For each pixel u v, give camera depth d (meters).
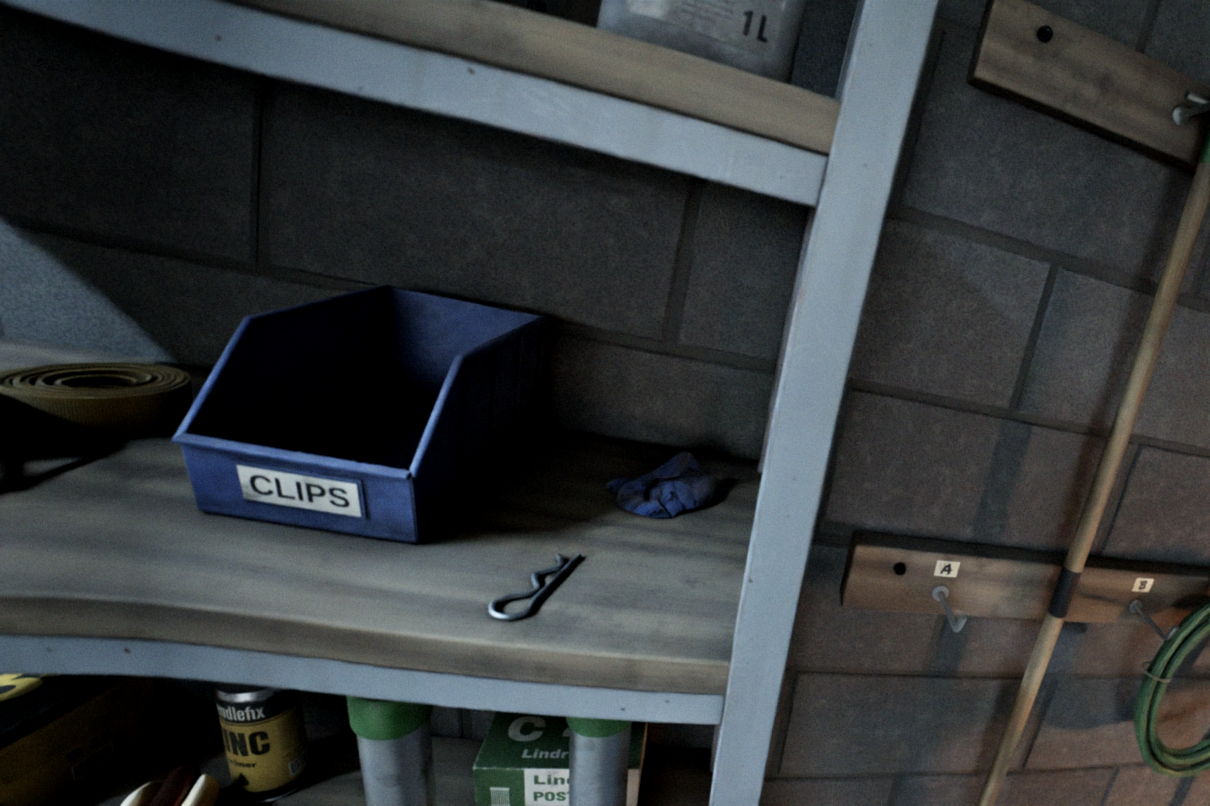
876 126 0.304
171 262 0.458
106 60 0.405
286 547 0.330
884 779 0.901
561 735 0.641
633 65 0.265
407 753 0.393
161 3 0.201
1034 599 0.821
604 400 0.622
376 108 0.480
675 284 0.614
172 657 0.273
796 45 0.365
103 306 0.450
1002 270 0.707
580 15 0.417
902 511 0.767
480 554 0.392
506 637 0.334
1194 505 0.908
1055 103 0.626
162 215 0.445
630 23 0.315
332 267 0.505
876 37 0.291
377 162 0.493
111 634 0.259
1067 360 0.768
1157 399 0.828
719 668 0.375
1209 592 0.920
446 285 0.543
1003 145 0.663
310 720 0.617
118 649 0.263
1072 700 0.963
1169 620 0.912
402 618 0.317
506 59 0.248
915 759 0.906
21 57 0.392
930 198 0.659
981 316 0.718
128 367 0.388
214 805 0.482
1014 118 0.658
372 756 0.379
